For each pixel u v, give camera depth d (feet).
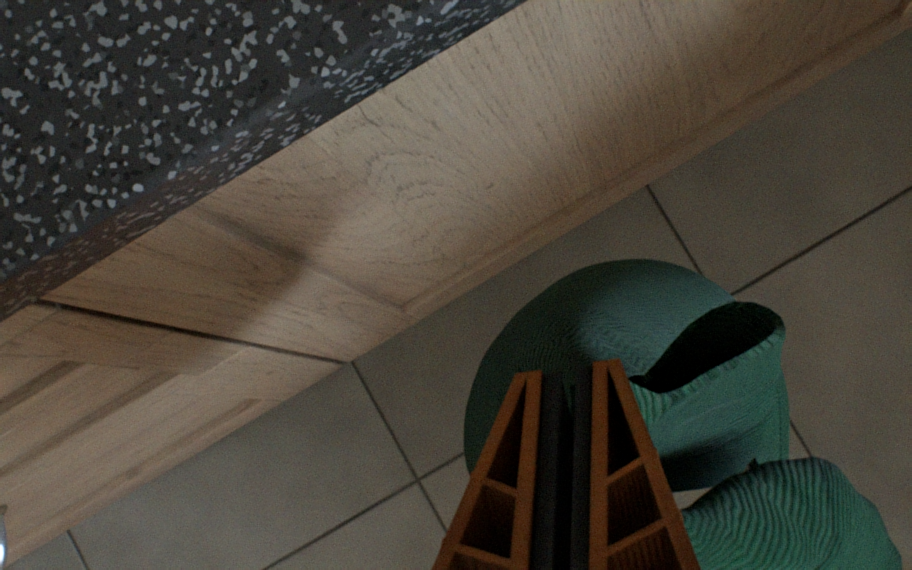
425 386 4.223
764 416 0.805
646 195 4.196
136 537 4.293
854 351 4.061
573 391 0.497
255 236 2.183
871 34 3.434
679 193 4.183
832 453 4.037
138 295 2.042
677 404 0.598
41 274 1.322
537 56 2.113
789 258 4.117
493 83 2.120
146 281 1.997
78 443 2.802
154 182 1.269
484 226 3.148
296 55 1.261
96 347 2.185
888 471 4.009
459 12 1.278
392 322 3.524
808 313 4.091
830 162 4.131
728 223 4.153
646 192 4.197
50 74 1.292
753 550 0.641
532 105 2.372
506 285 4.223
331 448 4.241
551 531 0.410
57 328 1.972
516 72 2.132
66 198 1.276
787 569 0.672
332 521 4.215
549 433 0.452
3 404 2.262
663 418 0.608
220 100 1.266
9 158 1.288
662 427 0.637
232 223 2.058
